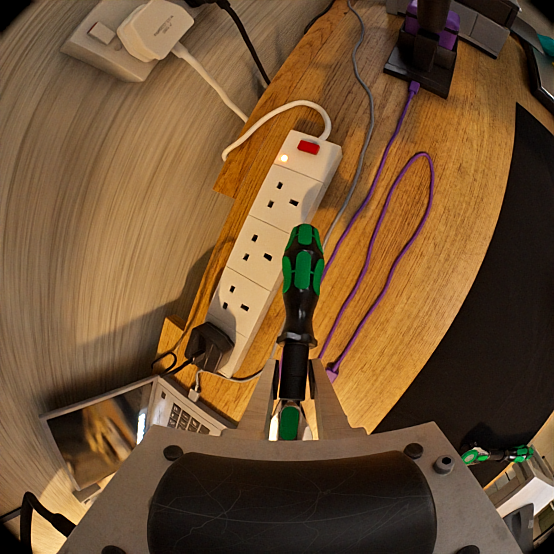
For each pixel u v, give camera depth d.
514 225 0.188
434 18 0.086
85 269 0.203
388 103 0.222
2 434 0.085
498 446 0.195
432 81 0.188
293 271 0.177
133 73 0.111
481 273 0.210
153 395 0.351
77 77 0.087
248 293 0.264
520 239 0.186
